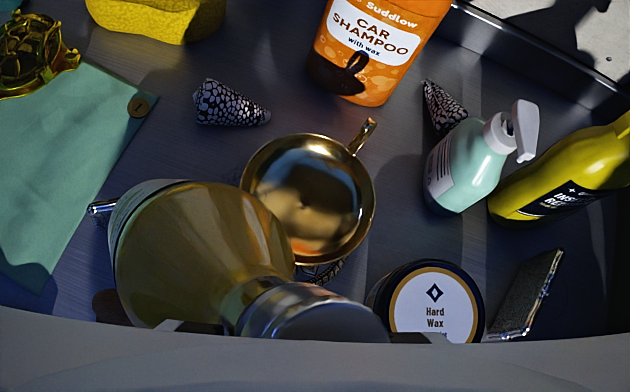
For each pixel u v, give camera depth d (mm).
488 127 408
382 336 104
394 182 516
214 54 521
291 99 522
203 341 69
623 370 54
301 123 516
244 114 484
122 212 244
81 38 495
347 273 475
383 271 483
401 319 417
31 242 411
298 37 550
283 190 407
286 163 410
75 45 491
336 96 535
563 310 511
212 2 483
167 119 487
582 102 608
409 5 380
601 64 549
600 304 524
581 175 390
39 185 431
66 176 439
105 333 67
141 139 474
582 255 540
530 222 496
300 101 524
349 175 415
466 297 435
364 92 507
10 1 468
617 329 550
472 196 450
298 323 96
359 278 476
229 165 485
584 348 68
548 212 467
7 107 452
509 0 518
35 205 422
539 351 68
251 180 393
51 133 454
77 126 459
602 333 513
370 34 427
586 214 559
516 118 374
